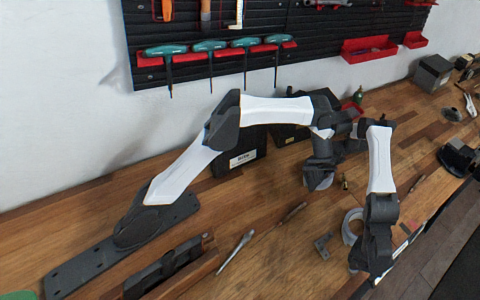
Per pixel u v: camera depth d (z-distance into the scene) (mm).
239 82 848
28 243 522
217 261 542
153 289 477
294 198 766
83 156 605
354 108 1266
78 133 577
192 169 532
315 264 624
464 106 1646
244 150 758
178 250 491
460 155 1115
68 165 595
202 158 532
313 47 1009
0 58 458
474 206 1890
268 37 797
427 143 1240
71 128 564
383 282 1234
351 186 890
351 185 894
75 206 578
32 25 460
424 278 1314
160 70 617
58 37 485
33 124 524
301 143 975
